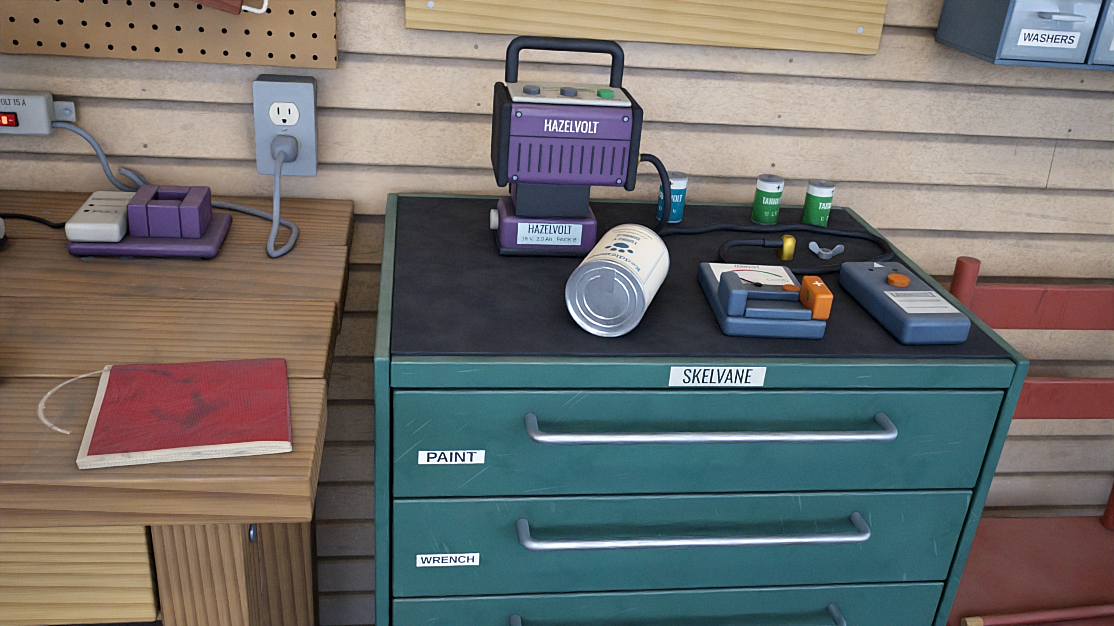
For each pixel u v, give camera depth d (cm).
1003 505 164.2
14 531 75.2
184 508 70.9
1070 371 154.5
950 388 94.4
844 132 132.2
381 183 126.4
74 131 115.5
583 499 93.7
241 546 78.7
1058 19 110.0
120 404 76.6
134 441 72.4
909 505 99.4
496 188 128.7
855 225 125.6
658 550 97.6
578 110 100.0
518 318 93.3
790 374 90.4
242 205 120.6
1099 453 162.5
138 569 78.3
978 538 144.4
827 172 133.7
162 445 72.1
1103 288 133.1
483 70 122.0
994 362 93.5
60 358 83.8
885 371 91.7
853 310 101.1
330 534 149.2
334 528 149.0
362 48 118.3
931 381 92.9
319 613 155.2
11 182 120.0
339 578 152.8
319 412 79.4
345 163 124.2
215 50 113.6
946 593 105.5
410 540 93.0
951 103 132.0
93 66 115.5
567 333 91.2
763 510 97.2
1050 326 134.4
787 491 97.1
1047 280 146.8
